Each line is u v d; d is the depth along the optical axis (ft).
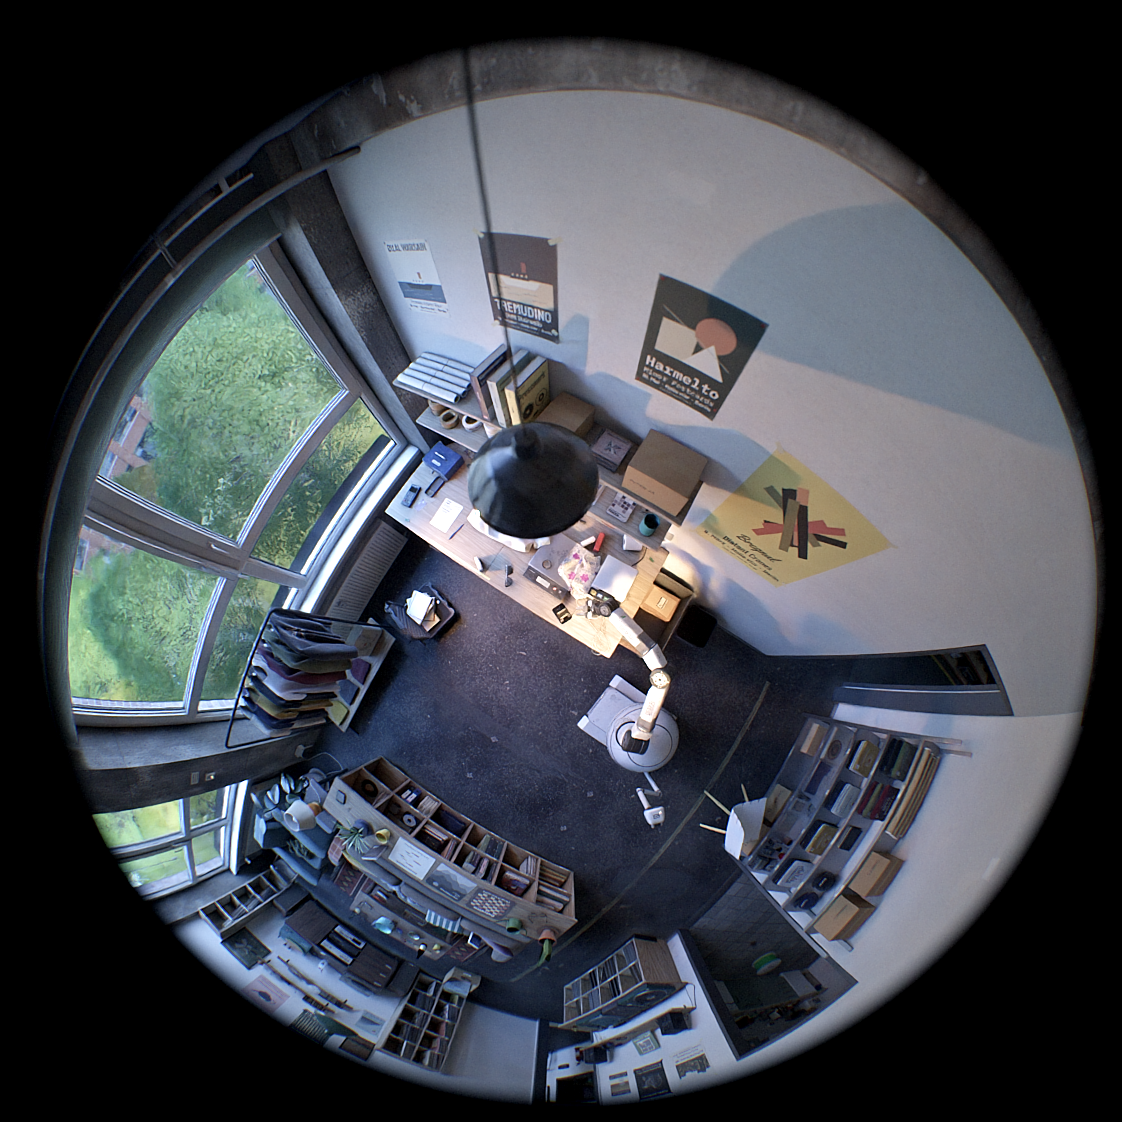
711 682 8.972
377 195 1.520
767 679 8.961
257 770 5.389
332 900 6.390
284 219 1.210
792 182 0.581
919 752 3.547
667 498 3.729
